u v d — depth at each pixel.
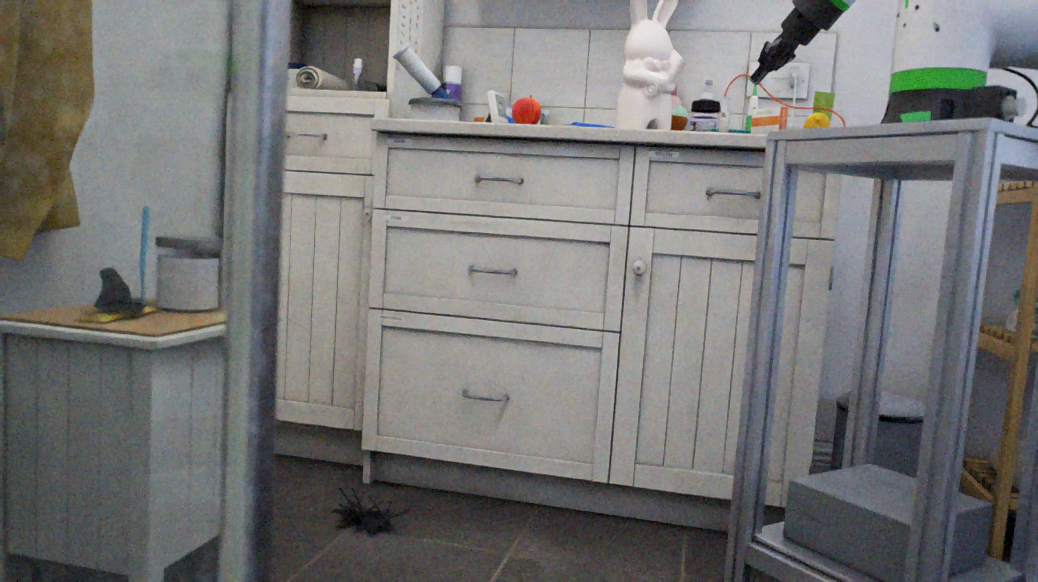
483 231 1.777
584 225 1.725
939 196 1.972
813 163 1.243
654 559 1.595
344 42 2.250
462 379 1.825
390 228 1.832
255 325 0.591
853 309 2.040
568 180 1.731
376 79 2.239
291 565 1.462
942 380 1.080
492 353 1.804
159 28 1.755
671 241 1.687
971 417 2.000
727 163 1.648
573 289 1.750
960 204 1.053
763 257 1.324
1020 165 1.080
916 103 1.210
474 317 1.799
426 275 1.823
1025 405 1.970
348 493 1.843
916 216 1.988
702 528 1.775
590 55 2.123
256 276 0.587
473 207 1.777
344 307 1.967
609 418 1.750
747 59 2.036
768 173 1.311
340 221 1.951
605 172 1.712
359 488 1.880
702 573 1.546
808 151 1.249
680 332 1.706
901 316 2.016
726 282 1.676
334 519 1.687
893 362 2.029
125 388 1.176
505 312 1.782
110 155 1.647
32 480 1.228
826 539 1.289
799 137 1.261
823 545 1.294
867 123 1.994
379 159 1.816
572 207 1.735
